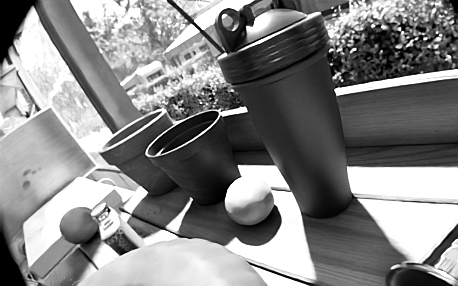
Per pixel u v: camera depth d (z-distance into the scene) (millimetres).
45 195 939
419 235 179
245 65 156
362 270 180
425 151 252
